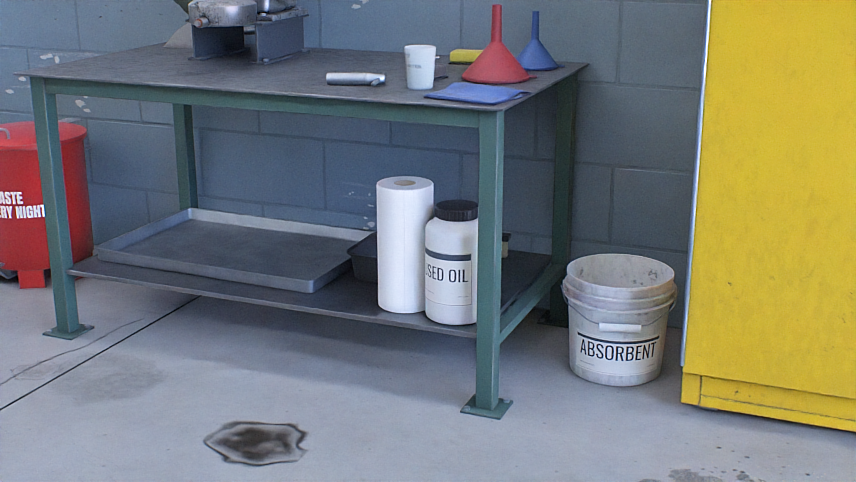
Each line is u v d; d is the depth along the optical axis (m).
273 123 3.075
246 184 3.167
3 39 3.367
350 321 2.831
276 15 2.657
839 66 1.985
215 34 2.781
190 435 2.234
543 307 2.909
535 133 2.782
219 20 2.521
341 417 2.311
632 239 2.761
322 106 2.287
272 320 2.839
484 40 2.766
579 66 2.609
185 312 2.894
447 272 2.306
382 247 2.391
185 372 2.530
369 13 2.868
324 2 2.909
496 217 2.200
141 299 2.988
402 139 2.933
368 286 2.579
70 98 3.330
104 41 3.221
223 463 2.124
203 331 2.768
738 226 2.138
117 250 2.827
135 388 2.448
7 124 3.141
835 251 2.079
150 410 2.343
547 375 2.511
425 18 2.811
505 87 2.232
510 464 2.118
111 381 2.483
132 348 2.664
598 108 2.701
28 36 3.326
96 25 3.217
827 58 1.989
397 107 2.220
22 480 2.062
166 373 2.525
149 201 3.322
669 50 2.594
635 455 2.151
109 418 2.307
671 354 2.623
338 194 3.057
